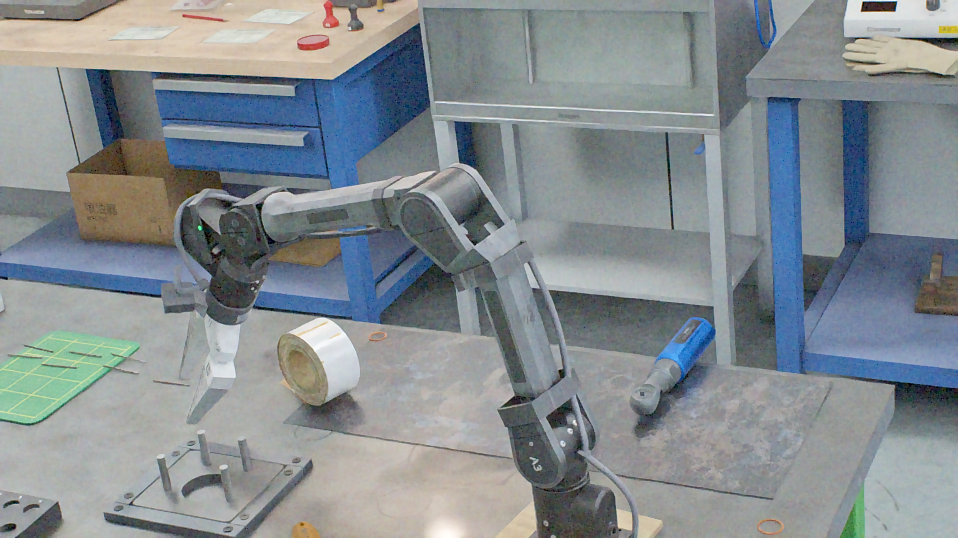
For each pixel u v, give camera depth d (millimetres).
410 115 4064
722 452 1893
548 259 3911
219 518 1870
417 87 4085
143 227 4330
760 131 3742
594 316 4079
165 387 2213
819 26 3361
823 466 1845
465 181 1645
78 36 3986
